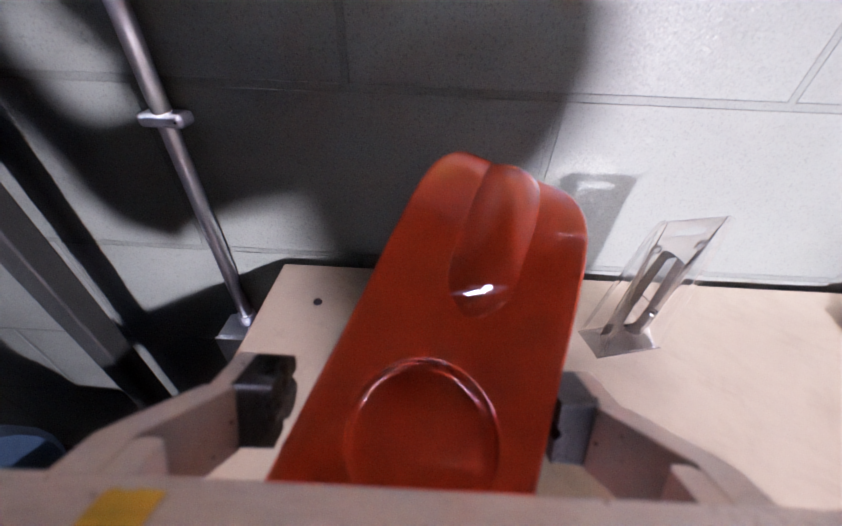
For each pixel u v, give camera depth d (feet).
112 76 1.039
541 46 0.937
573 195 1.216
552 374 0.272
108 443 0.193
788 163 1.107
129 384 1.526
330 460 0.238
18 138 1.180
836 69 0.938
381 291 0.285
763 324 1.224
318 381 0.256
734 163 1.116
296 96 1.050
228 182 1.249
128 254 1.498
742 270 1.391
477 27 0.917
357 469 0.240
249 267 1.512
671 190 1.186
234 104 1.074
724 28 0.892
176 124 1.038
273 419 0.270
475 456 0.254
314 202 1.285
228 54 0.986
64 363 2.095
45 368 2.143
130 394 1.584
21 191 1.317
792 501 0.789
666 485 0.204
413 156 1.153
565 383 0.288
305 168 1.200
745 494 0.188
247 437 0.268
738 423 0.932
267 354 0.300
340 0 0.894
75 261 1.541
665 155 1.110
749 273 1.399
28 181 1.287
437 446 0.253
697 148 1.091
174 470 0.225
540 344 0.281
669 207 1.228
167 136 1.074
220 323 1.773
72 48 0.995
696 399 0.985
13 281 1.645
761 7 0.862
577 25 0.903
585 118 1.050
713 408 0.964
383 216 1.310
